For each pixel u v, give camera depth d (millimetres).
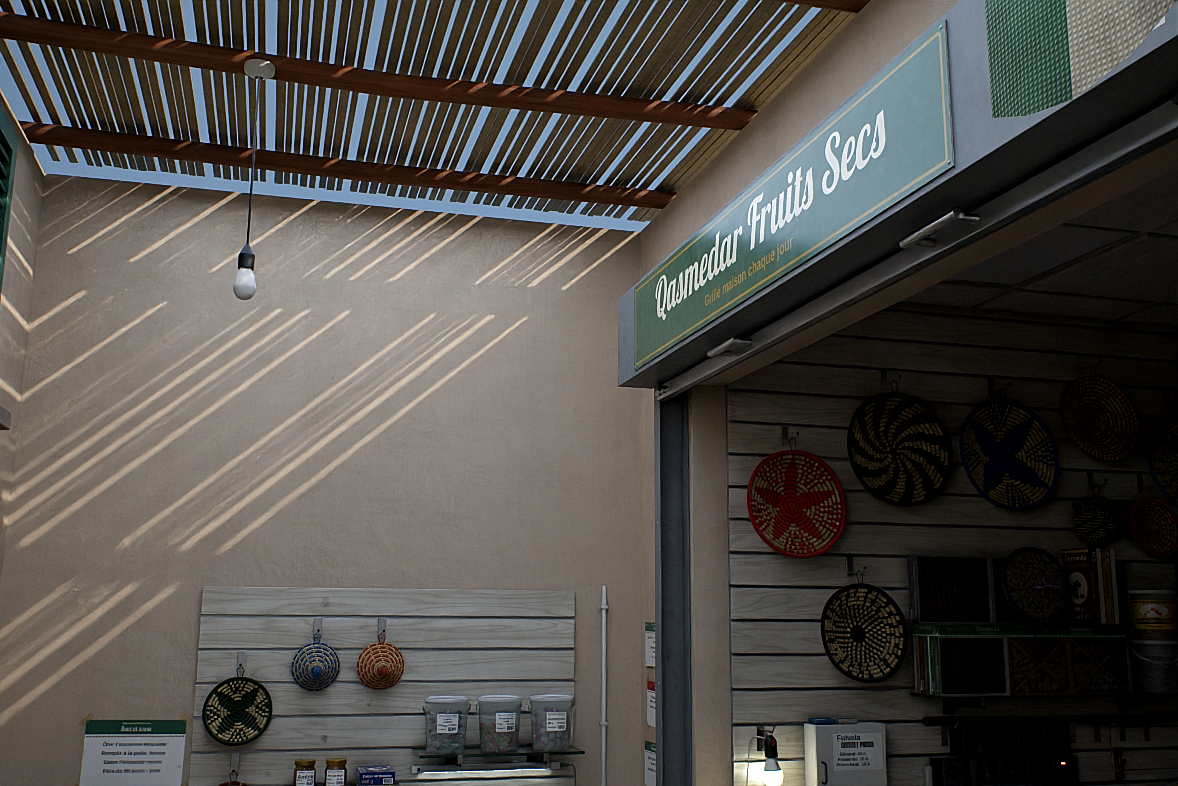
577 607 4015
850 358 3866
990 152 1819
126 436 3719
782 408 3763
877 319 3923
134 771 3540
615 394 4202
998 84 1144
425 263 4100
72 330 3736
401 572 3873
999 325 4053
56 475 3641
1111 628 3739
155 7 2908
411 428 3976
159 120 3582
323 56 3150
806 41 3049
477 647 3876
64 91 3379
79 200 3819
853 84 2750
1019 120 1750
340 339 3967
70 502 3637
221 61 3028
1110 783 3840
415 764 3750
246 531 3764
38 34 2908
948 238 2115
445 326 4077
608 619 4037
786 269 2524
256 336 3891
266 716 3611
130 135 3622
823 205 2367
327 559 3816
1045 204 1894
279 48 3115
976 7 1880
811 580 3675
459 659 3852
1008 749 3708
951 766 3641
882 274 2341
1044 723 3739
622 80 3284
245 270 2911
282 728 3662
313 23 2978
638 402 4221
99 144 3595
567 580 4023
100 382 3729
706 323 2982
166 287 3842
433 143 3733
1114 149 1701
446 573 3913
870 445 3776
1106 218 3108
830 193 2339
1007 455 3916
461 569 3930
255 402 3850
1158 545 4002
